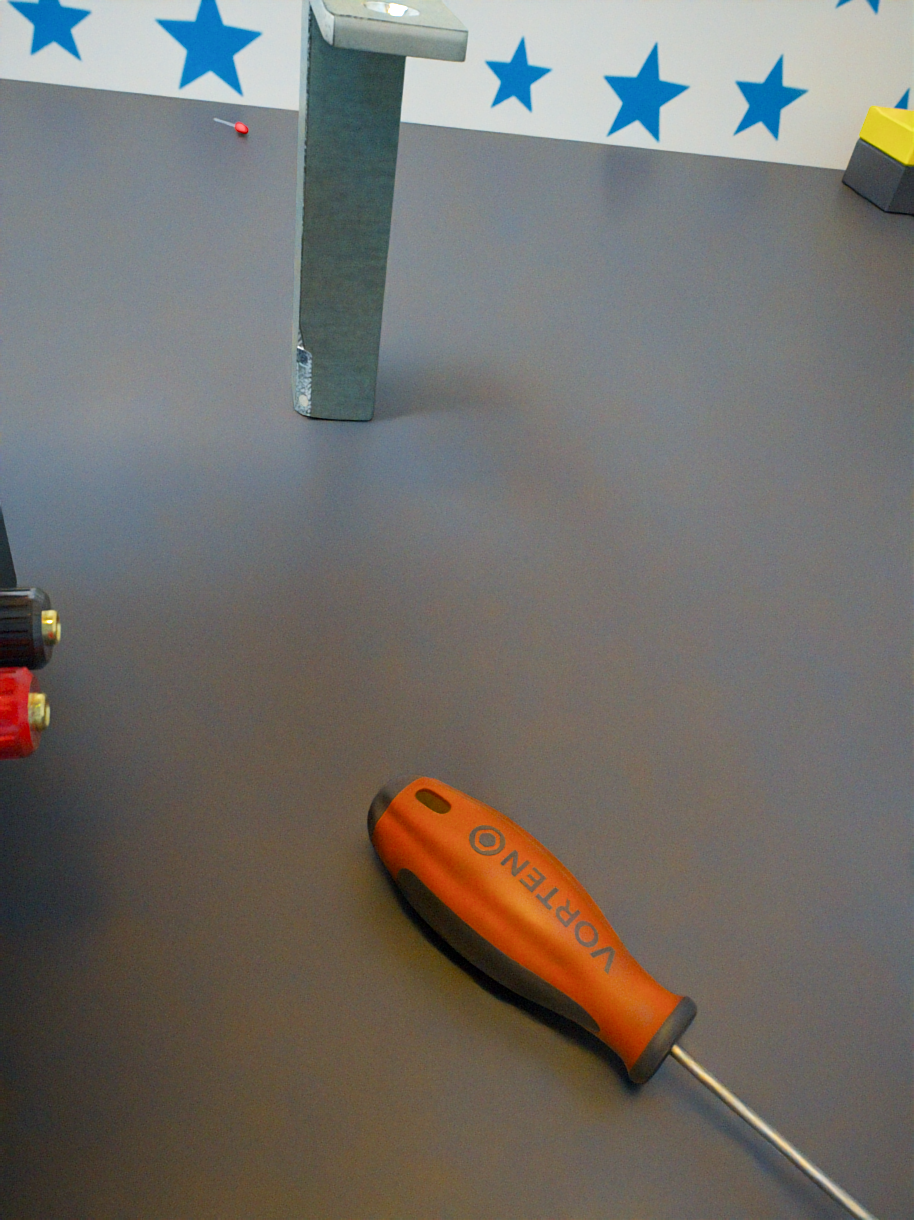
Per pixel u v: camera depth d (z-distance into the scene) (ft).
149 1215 0.499
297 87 2.119
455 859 0.600
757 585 1.008
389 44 0.678
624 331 1.467
